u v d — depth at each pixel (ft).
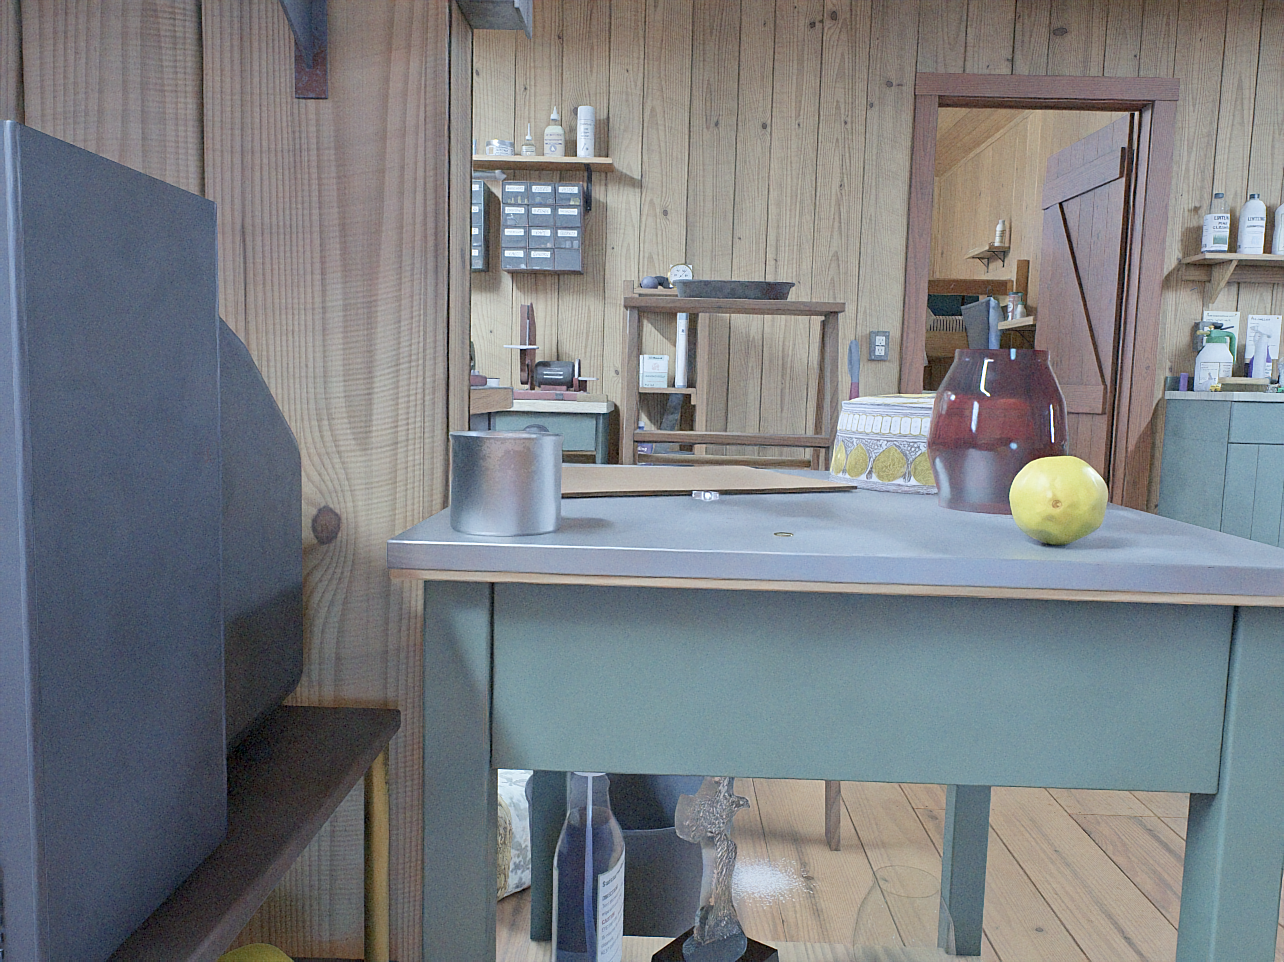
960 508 2.537
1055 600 1.851
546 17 12.986
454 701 1.877
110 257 1.328
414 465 2.545
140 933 1.470
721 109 13.058
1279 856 1.875
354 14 2.435
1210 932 1.900
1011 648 1.862
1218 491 11.997
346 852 2.655
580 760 1.901
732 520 2.188
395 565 1.800
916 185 13.048
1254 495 11.835
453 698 1.877
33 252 1.168
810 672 1.874
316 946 2.684
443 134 2.457
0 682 1.192
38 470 1.189
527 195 13.202
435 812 1.901
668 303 6.921
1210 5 12.802
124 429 1.374
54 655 1.231
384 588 2.579
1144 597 1.781
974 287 18.479
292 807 1.913
